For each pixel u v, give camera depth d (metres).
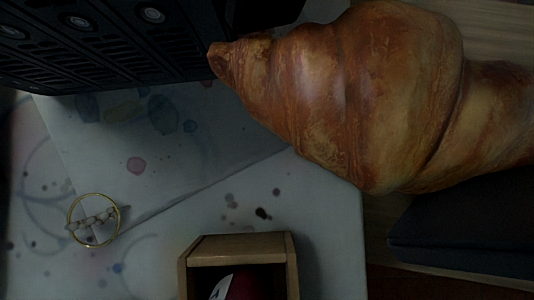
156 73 0.184
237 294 0.145
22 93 0.218
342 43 0.058
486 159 0.054
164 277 0.207
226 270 0.191
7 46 0.130
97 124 0.213
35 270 0.212
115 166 0.211
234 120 0.208
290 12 0.077
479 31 0.307
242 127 0.208
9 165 0.216
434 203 0.060
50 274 0.211
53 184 0.214
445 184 0.059
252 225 0.206
